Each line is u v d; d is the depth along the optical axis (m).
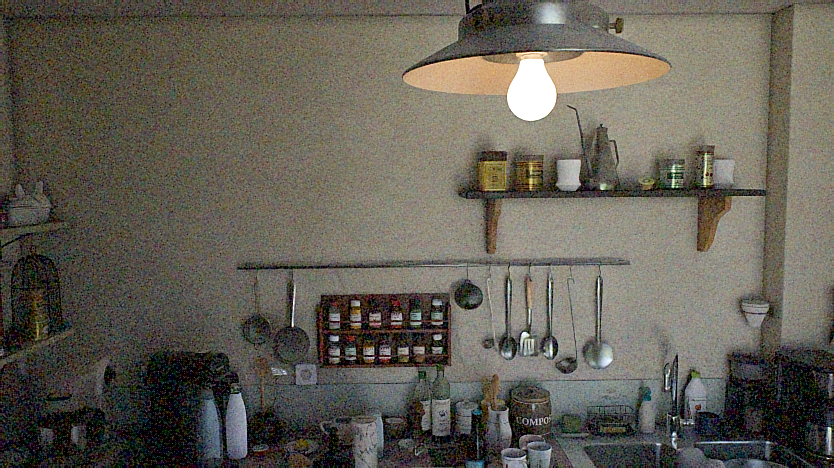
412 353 2.503
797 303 2.384
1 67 2.345
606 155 2.279
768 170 2.468
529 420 2.356
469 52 0.685
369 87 2.426
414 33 2.413
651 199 2.482
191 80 2.411
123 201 2.442
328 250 2.473
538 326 2.514
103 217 2.445
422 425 2.441
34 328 2.244
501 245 2.485
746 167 2.479
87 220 2.445
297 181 2.449
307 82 2.420
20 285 2.446
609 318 2.517
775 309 2.431
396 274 2.486
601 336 2.522
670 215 2.489
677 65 2.443
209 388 2.285
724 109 2.460
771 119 2.444
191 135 2.427
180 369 2.007
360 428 2.029
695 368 2.540
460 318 2.505
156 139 2.426
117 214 2.445
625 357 2.531
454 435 2.452
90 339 2.482
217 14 2.364
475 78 0.939
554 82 0.951
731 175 2.398
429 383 2.517
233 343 2.495
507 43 0.679
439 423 2.368
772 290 2.450
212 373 2.007
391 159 2.449
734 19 2.433
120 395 2.496
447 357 2.451
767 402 2.492
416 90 2.430
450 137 2.447
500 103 2.441
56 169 2.427
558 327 2.516
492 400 2.290
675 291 2.513
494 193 2.218
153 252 2.460
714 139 2.468
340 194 2.456
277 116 2.428
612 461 2.366
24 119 2.410
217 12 2.337
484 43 0.697
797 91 2.320
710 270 2.509
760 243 2.505
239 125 2.428
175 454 2.037
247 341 2.495
